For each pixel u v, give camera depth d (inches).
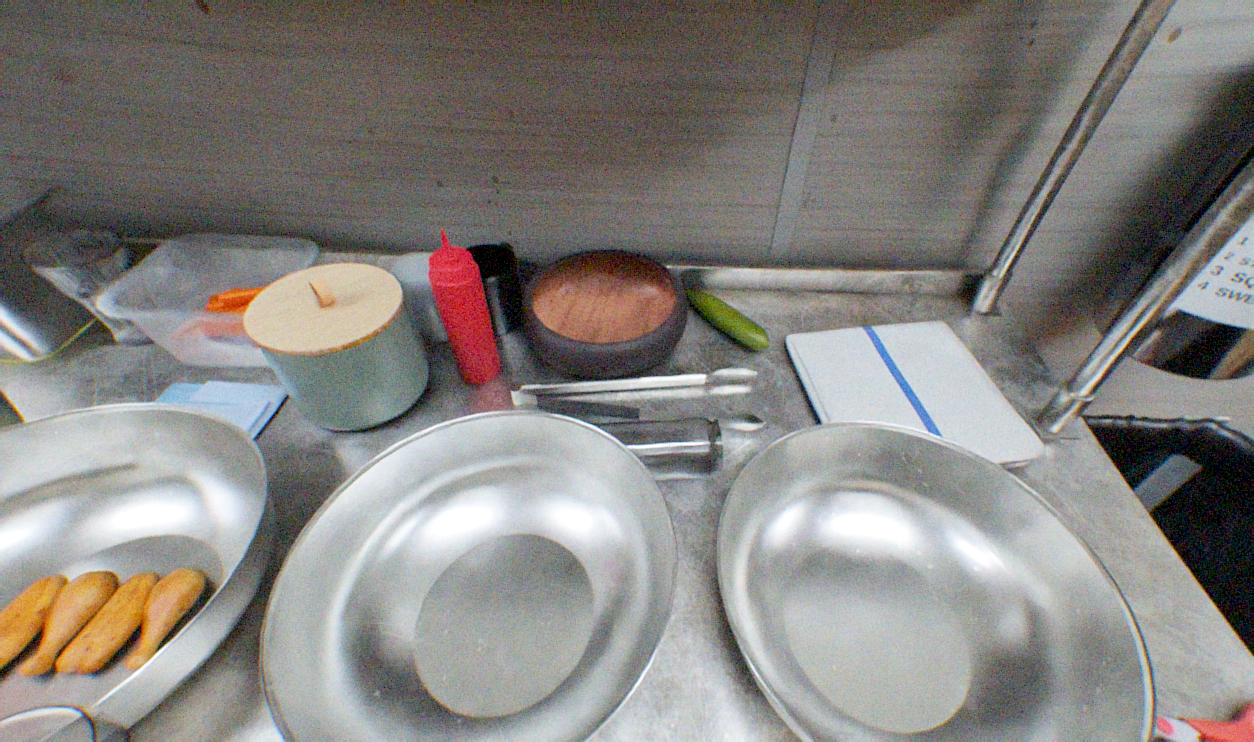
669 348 29.10
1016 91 28.91
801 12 26.56
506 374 30.01
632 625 20.32
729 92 28.84
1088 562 19.44
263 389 28.77
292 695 16.73
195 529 23.51
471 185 32.44
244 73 28.95
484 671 20.16
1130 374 41.81
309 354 23.35
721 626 21.51
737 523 21.54
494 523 23.60
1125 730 16.62
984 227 33.90
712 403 28.99
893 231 34.08
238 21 27.48
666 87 28.71
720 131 30.14
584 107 29.42
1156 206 33.10
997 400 28.30
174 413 22.62
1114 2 26.60
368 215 33.90
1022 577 21.40
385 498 21.67
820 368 29.38
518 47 27.66
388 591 21.29
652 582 20.62
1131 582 23.43
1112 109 29.58
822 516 23.87
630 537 22.24
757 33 27.11
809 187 32.22
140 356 30.25
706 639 21.19
